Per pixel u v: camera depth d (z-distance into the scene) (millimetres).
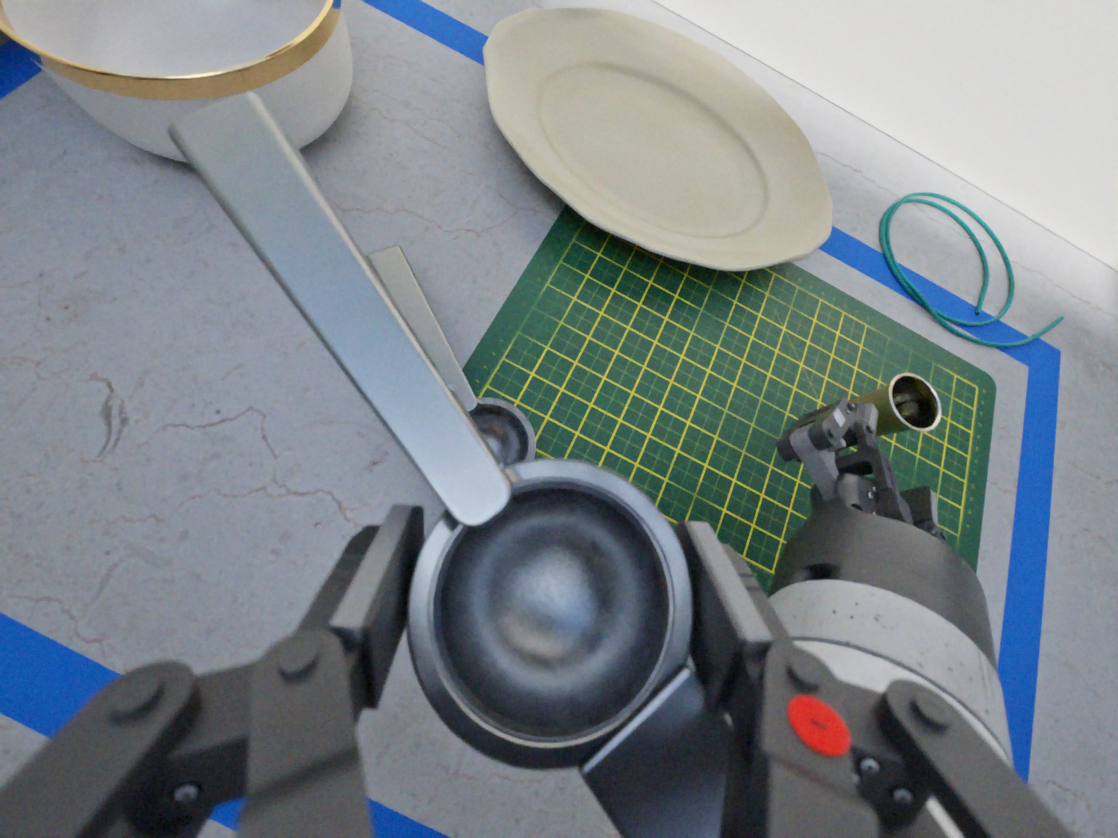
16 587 239
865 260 438
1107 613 373
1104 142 426
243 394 291
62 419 267
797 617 149
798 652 76
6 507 249
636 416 338
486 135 392
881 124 497
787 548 198
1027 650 348
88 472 262
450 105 394
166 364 287
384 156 365
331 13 284
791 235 390
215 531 266
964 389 411
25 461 257
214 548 263
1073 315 477
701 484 332
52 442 262
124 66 326
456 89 401
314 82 295
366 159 361
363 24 402
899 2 407
